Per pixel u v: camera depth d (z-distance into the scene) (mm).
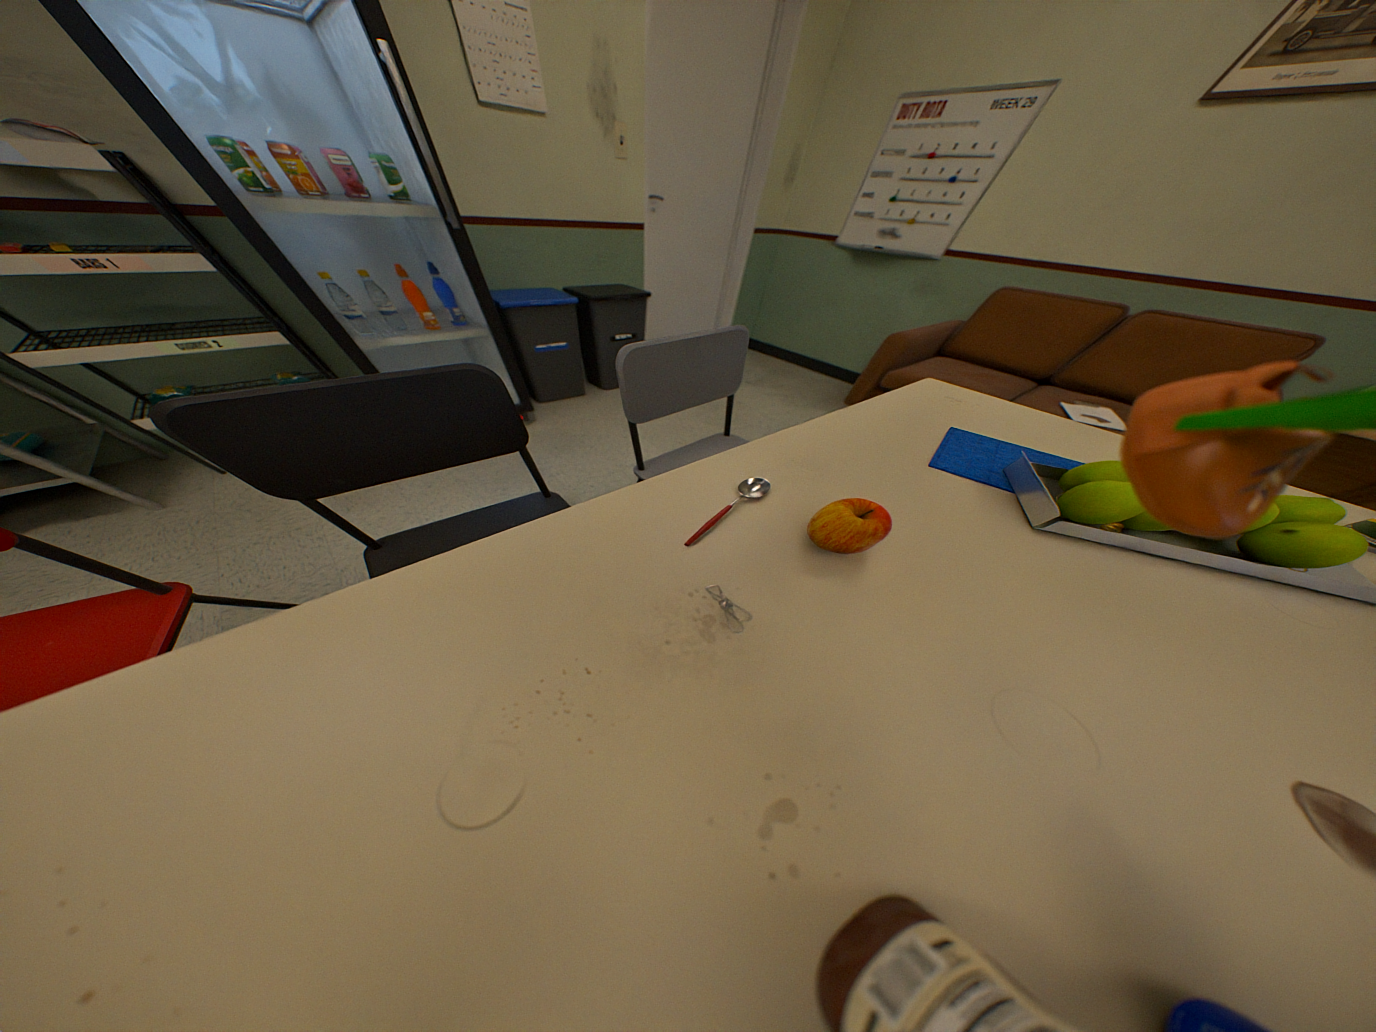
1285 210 1117
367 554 627
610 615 281
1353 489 1319
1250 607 329
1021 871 184
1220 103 1092
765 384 2389
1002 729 236
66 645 480
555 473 1495
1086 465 417
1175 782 219
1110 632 298
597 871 174
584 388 2036
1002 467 484
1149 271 1360
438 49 1038
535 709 227
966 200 1579
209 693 222
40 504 1185
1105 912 175
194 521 1172
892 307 2041
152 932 152
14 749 195
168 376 1261
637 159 1517
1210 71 1075
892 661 267
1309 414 125
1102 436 587
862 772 212
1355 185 1028
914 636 284
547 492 761
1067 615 309
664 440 1755
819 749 220
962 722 237
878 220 1841
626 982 150
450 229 1015
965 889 178
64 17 562
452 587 291
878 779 210
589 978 151
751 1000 149
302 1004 142
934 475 465
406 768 200
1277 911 179
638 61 1285
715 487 415
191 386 1264
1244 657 289
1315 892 185
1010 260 1602
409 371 463
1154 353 1338
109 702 215
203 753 199
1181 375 1312
